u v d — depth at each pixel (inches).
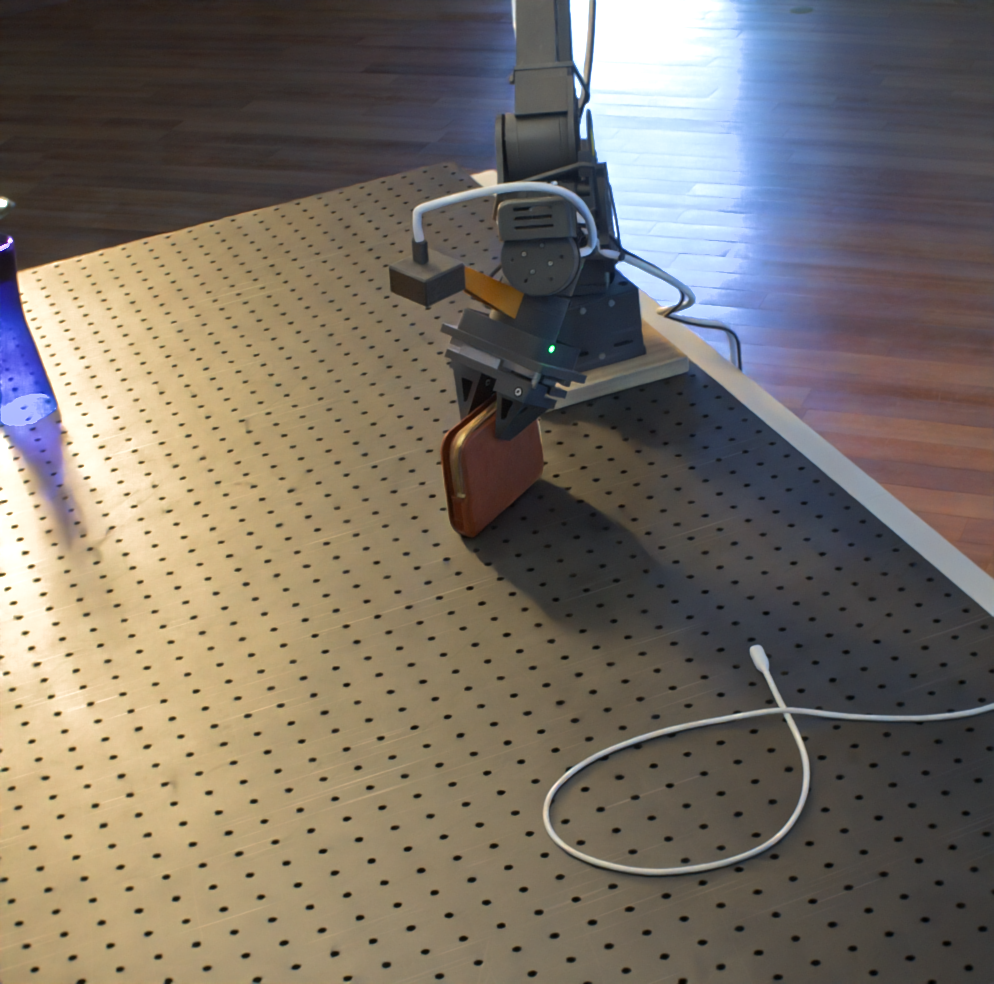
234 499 73.93
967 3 226.61
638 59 220.95
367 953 53.17
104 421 80.24
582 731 60.21
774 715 59.81
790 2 232.54
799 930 52.07
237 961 53.41
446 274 65.11
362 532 71.03
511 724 60.88
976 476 141.29
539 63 69.52
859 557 66.30
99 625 67.86
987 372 153.63
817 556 66.63
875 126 197.67
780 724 59.41
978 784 56.07
